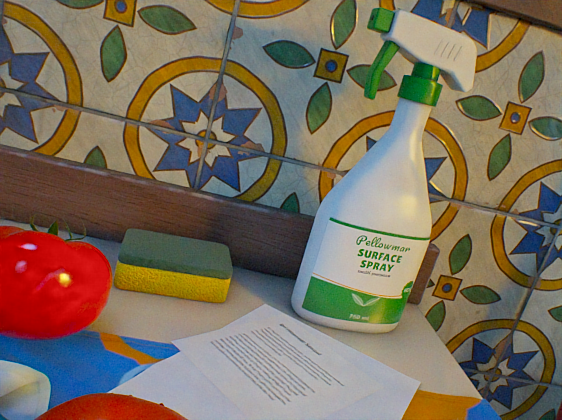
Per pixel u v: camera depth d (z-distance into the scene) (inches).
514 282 22.01
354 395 13.40
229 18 17.61
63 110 18.13
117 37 17.50
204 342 13.97
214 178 19.40
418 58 14.87
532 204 20.88
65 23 17.23
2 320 10.57
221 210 18.85
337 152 19.48
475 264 21.56
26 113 18.06
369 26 14.67
